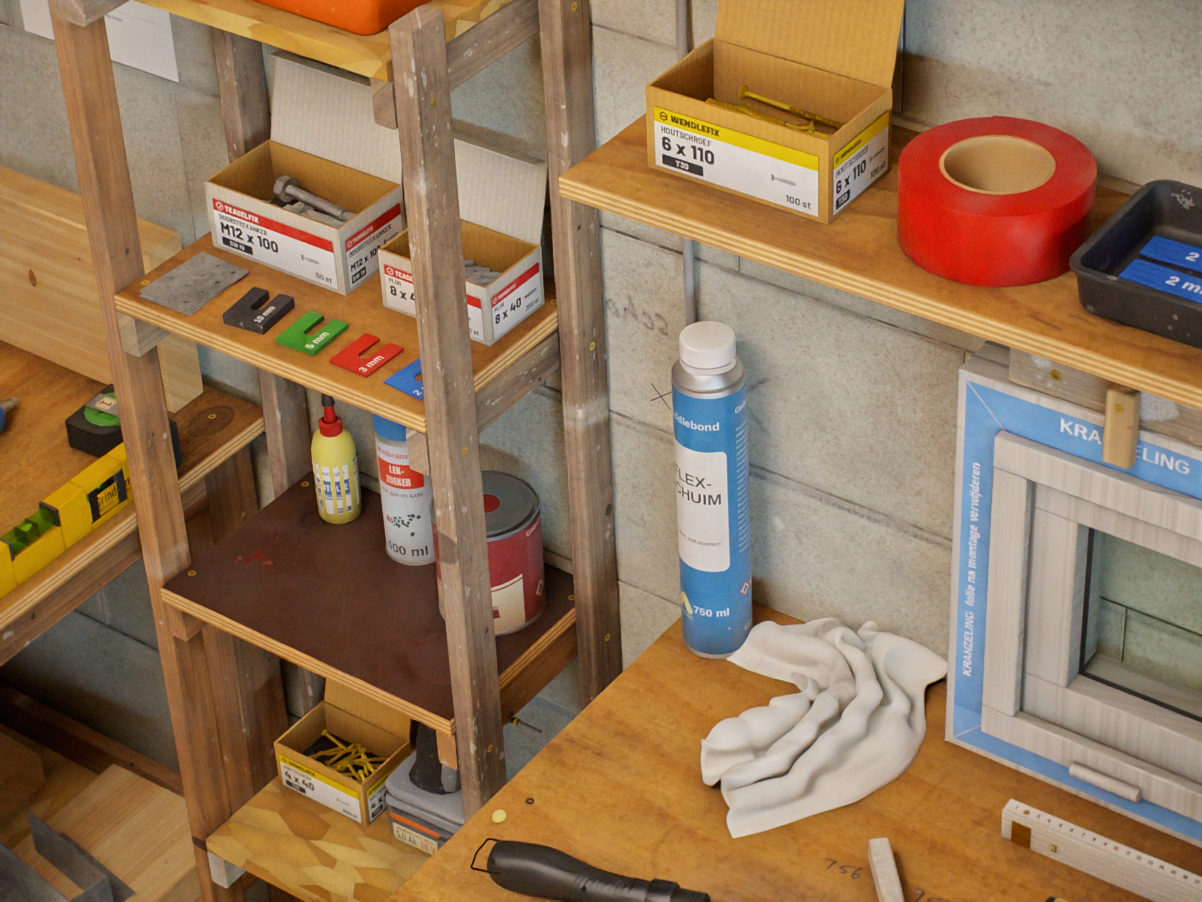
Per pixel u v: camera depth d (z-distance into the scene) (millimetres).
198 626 2751
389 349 2428
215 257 2564
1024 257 1947
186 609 2707
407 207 2226
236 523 2914
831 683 2416
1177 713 2252
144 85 2737
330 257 2492
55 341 2918
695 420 2355
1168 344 1894
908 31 2140
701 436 2363
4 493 2755
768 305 2375
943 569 2404
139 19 2690
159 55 2699
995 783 2351
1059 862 2272
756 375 2425
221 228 2566
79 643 3340
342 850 2887
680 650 2512
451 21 2206
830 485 2437
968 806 2330
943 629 2441
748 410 2453
